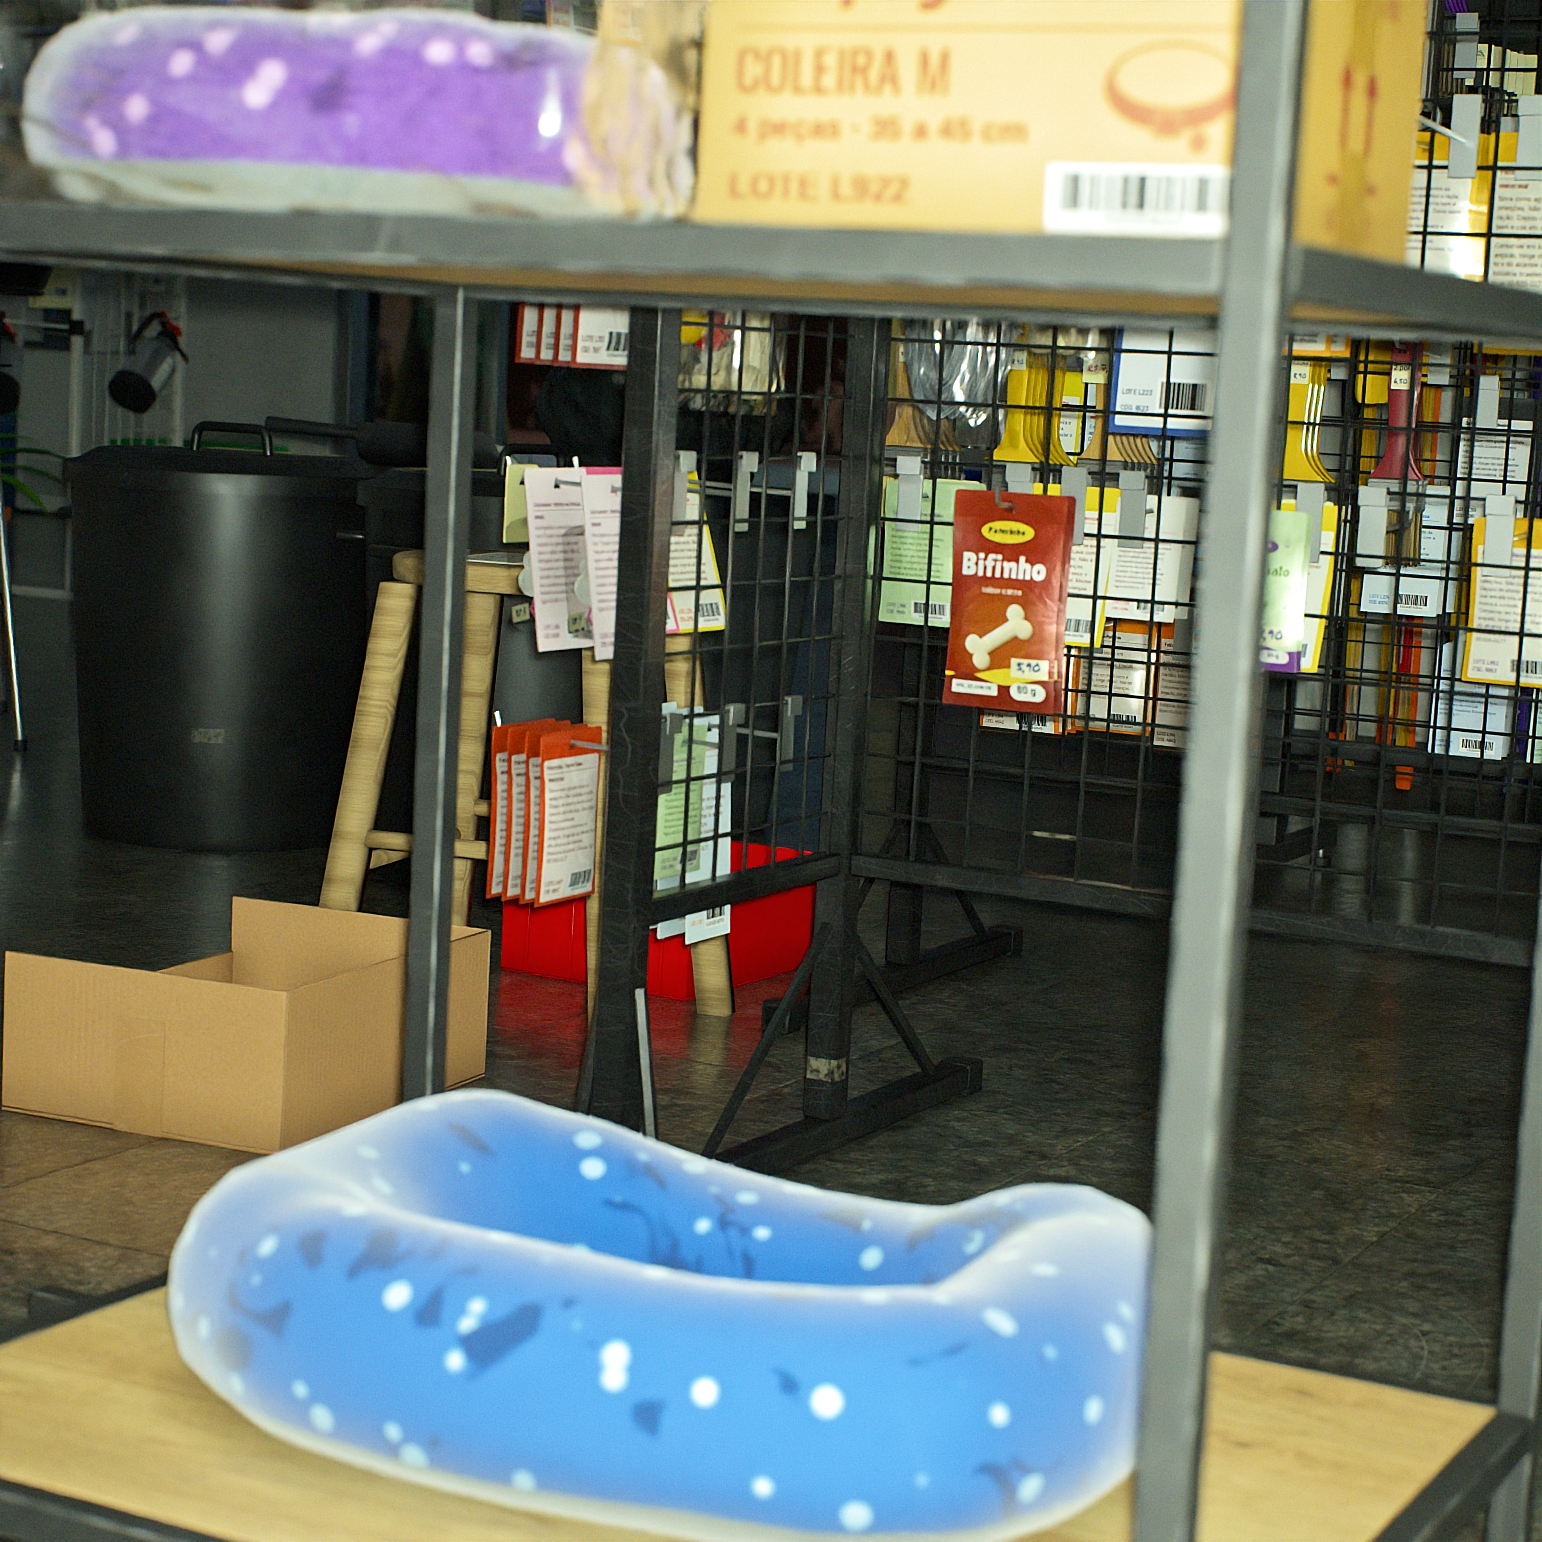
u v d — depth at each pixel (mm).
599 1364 1323
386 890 3884
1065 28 1259
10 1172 2482
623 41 2325
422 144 1282
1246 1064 3139
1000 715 3391
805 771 2579
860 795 2642
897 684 6898
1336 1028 3346
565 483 2400
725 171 1331
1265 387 1051
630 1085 2350
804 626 8366
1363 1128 2888
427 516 1848
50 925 3533
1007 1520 1322
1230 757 1067
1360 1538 1397
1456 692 2397
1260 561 1062
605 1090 2350
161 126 1314
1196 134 1239
